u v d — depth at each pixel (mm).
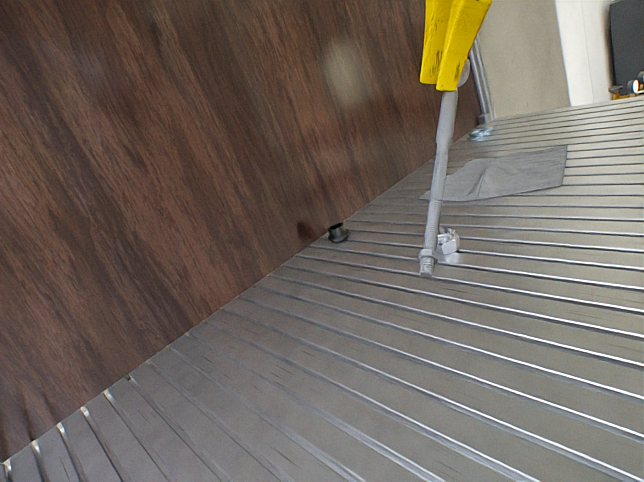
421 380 577
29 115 749
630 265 624
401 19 1252
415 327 676
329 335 740
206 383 751
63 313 805
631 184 820
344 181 1178
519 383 517
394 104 1264
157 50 864
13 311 758
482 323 631
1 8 715
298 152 1081
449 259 814
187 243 932
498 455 449
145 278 886
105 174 827
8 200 741
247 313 919
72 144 791
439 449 480
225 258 987
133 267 871
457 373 570
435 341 645
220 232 974
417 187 1204
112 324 857
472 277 738
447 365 584
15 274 756
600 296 592
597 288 608
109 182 832
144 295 888
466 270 763
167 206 900
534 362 536
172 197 905
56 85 768
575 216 788
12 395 767
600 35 2233
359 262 935
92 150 811
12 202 745
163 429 685
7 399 763
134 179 858
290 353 736
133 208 862
